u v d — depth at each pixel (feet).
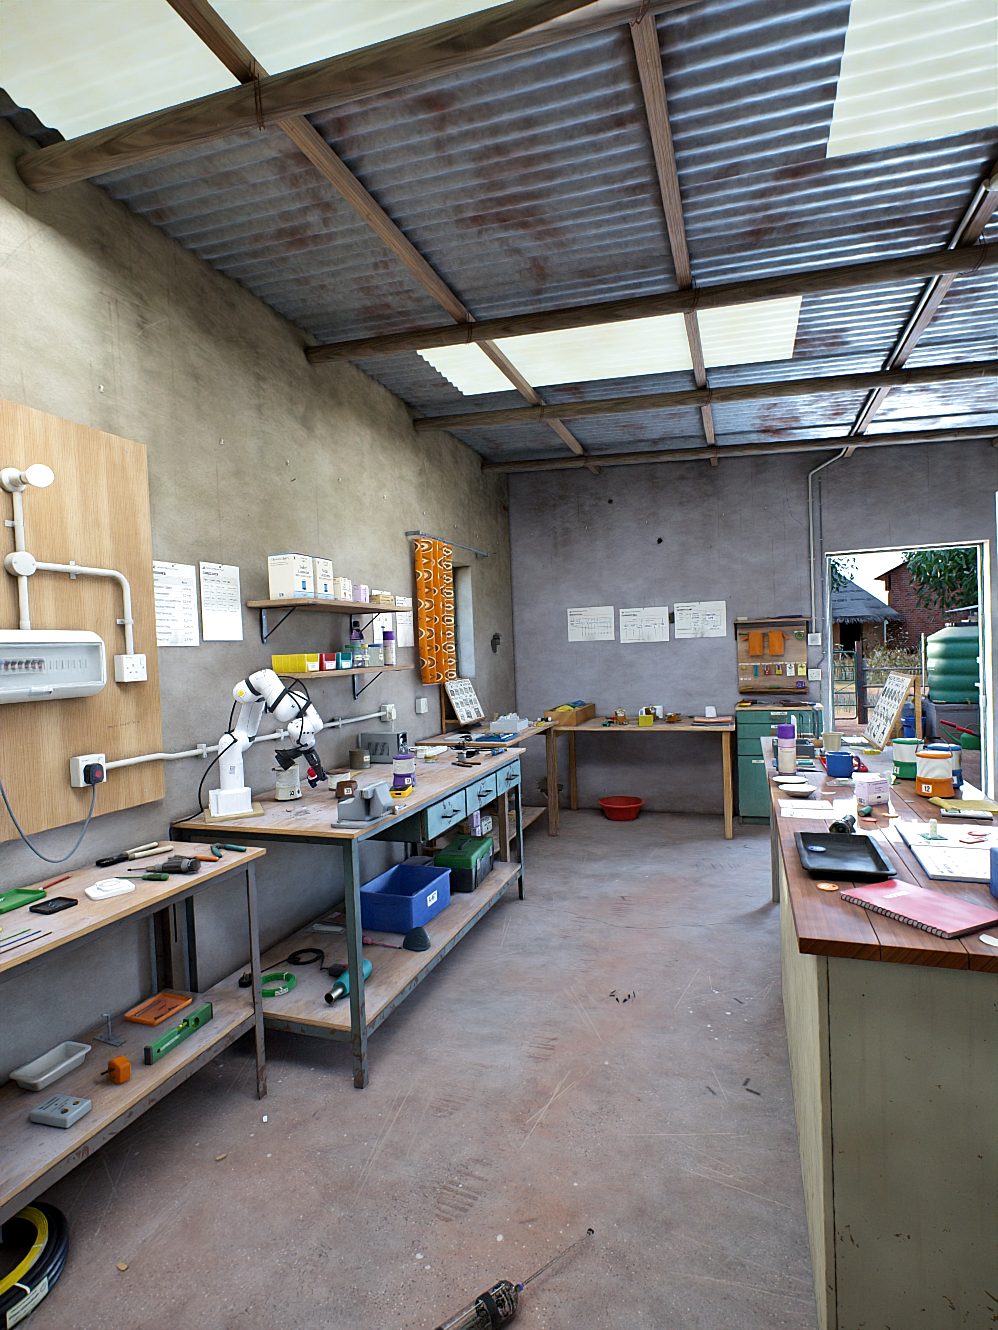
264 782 9.463
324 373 11.122
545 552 19.464
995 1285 3.502
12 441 6.163
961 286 9.040
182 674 8.134
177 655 8.070
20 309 6.411
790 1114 6.633
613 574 18.847
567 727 16.921
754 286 8.472
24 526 6.244
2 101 6.089
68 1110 5.467
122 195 7.341
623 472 18.644
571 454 17.668
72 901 5.788
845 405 13.751
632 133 6.425
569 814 18.798
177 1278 5.133
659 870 13.885
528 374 12.307
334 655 9.740
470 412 14.354
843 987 3.682
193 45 5.461
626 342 10.949
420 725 14.041
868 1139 3.672
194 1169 6.229
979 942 3.534
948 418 14.450
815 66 5.667
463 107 6.136
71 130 6.451
